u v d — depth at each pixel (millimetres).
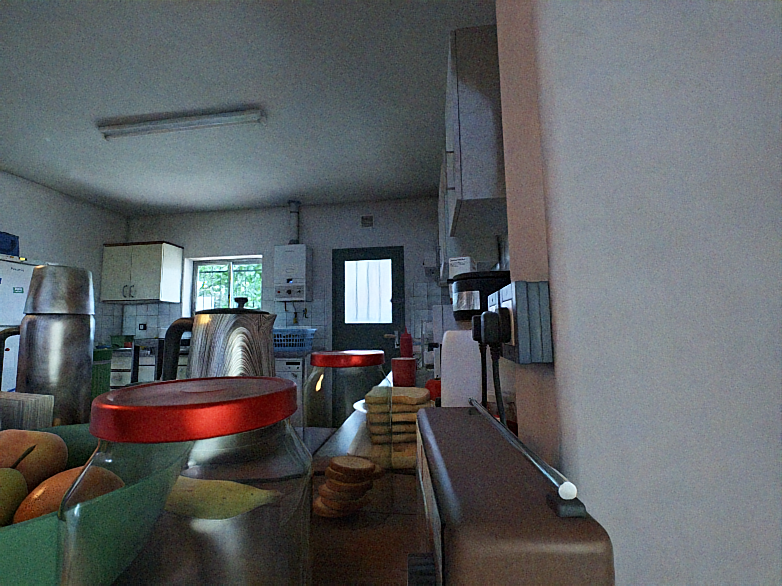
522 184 407
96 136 2585
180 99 2191
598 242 311
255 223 4180
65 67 1898
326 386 3872
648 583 280
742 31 311
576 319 308
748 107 304
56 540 185
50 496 219
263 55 1850
